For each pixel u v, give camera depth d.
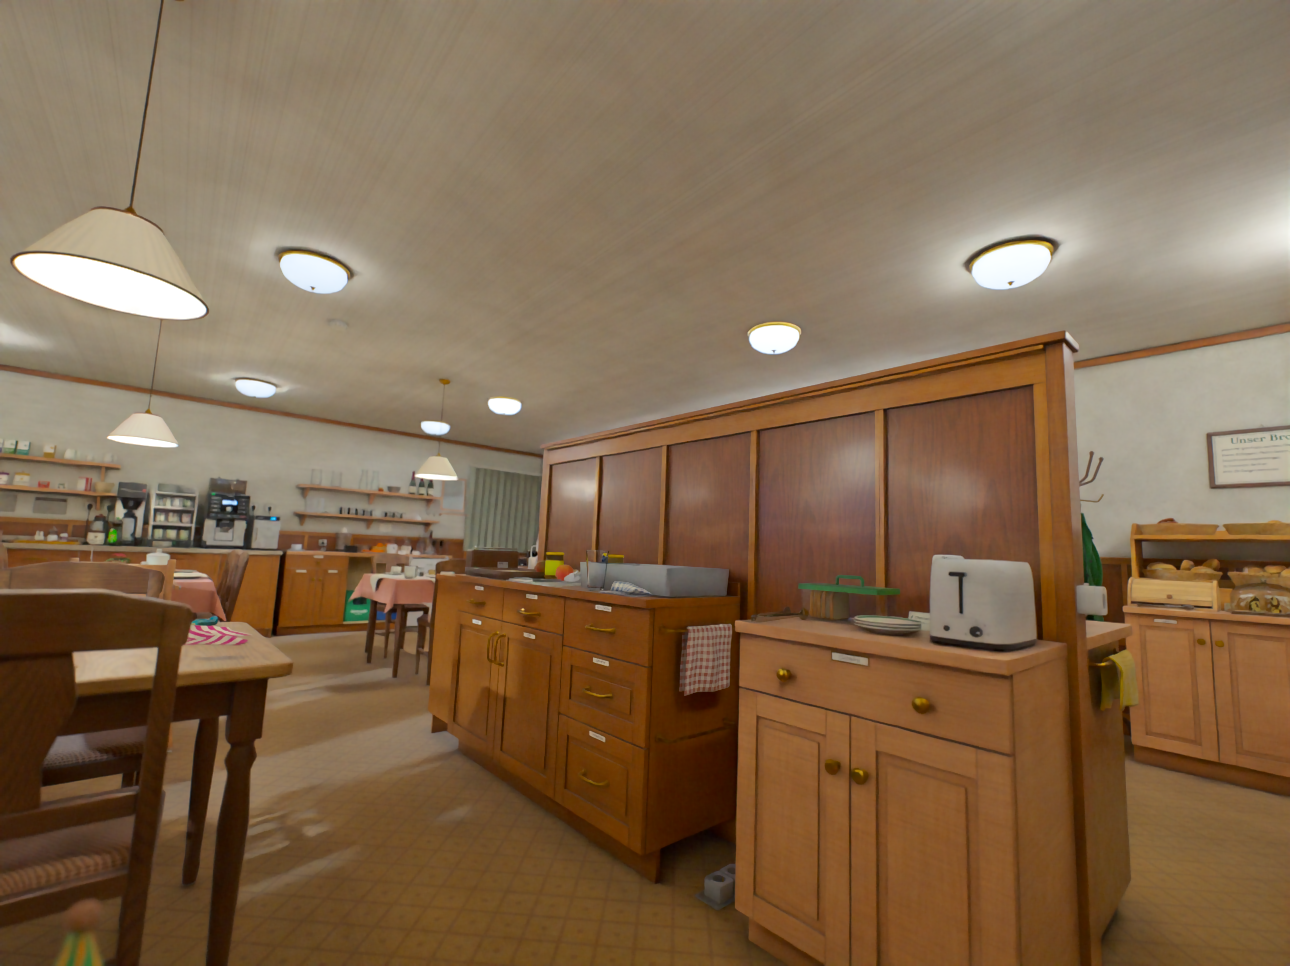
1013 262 2.595
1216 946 1.589
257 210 2.582
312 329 4.012
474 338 4.058
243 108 1.972
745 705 1.548
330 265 2.988
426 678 4.198
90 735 1.538
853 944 1.265
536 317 3.647
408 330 3.957
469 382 5.150
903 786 1.224
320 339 4.204
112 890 0.966
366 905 1.618
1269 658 2.766
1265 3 1.470
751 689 1.555
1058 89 1.759
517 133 2.038
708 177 2.233
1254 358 3.398
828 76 1.745
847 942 1.275
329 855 1.867
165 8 1.609
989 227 2.486
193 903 1.596
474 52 1.711
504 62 1.742
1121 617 3.722
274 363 4.824
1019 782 1.100
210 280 3.308
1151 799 2.609
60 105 1.992
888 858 1.231
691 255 2.818
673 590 1.934
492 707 2.528
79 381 5.502
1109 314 3.277
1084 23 1.544
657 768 1.814
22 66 1.831
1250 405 3.390
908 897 1.193
